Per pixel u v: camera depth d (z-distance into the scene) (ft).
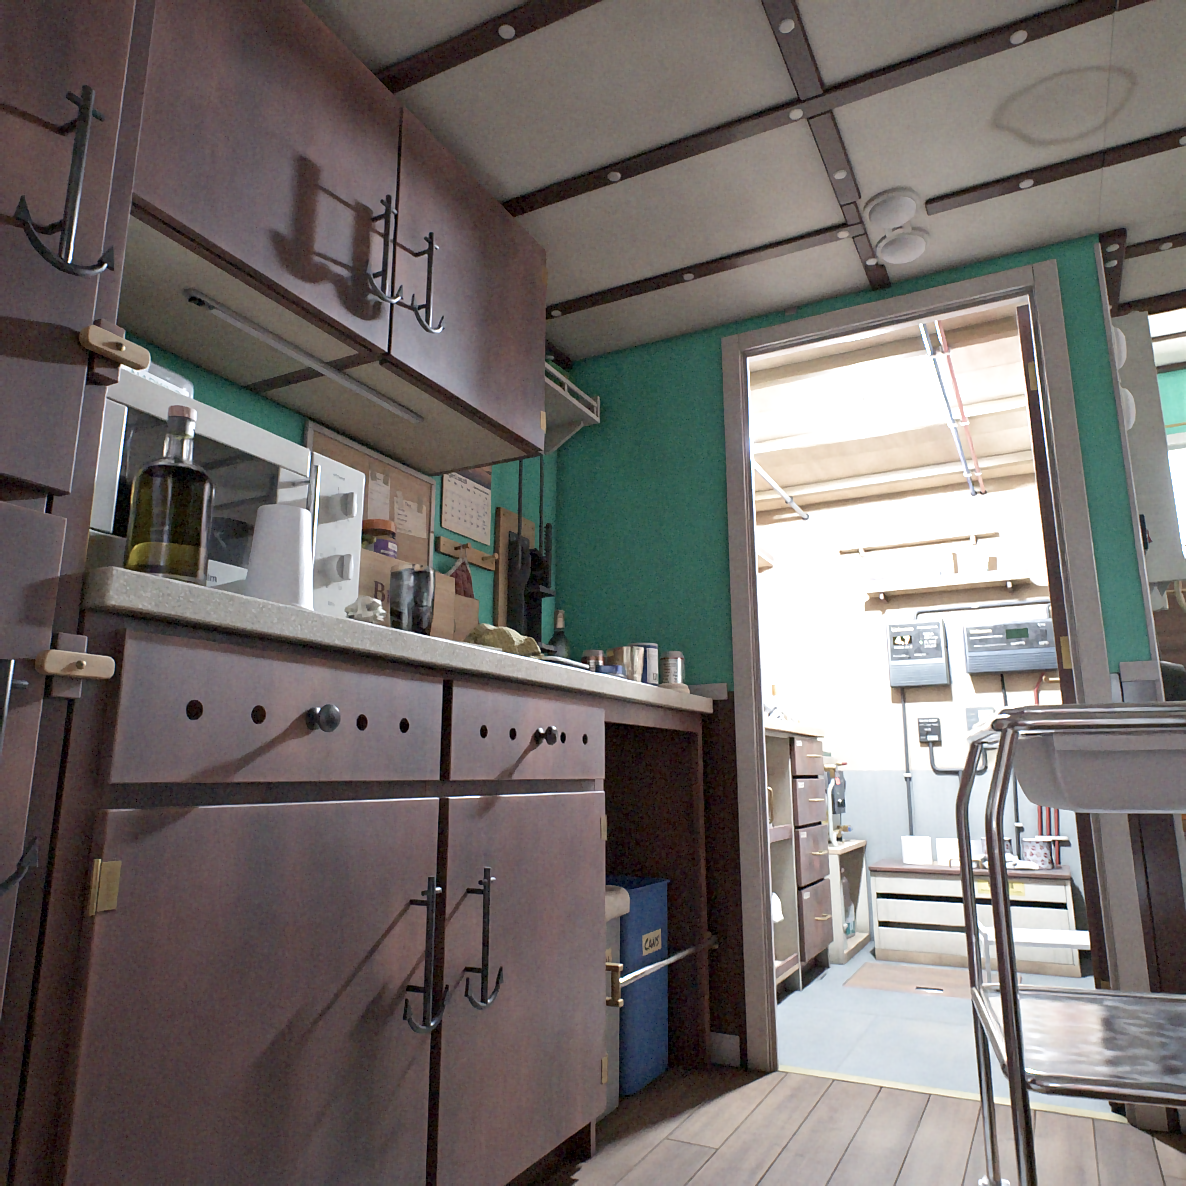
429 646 4.201
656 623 8.143
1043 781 3.631
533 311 6.557
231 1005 3.063
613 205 6.654
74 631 2.767
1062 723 3.279
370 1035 3.642
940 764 12.411
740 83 5.485
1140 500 7.354
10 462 2.581
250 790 3.308
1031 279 7.139
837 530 13.734
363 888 3.692
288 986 3.291
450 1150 4.017
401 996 3.831
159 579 2.944
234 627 3.202
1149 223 6.889
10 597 2.542
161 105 3.773
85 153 2.759
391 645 3.957
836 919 10.974
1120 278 7.505
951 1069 6.972
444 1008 3.891
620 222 6.859
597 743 5.713
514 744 4.835
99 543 3.145
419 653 4.128
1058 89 5.540
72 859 2.690
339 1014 3.502
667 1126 5.855
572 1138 5.443
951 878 10.899
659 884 7.074
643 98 5.604
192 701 3.088
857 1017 8.479
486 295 5.985
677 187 6.453
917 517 13.209
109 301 2.991
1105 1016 3.896
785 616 13.855
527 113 5.728
